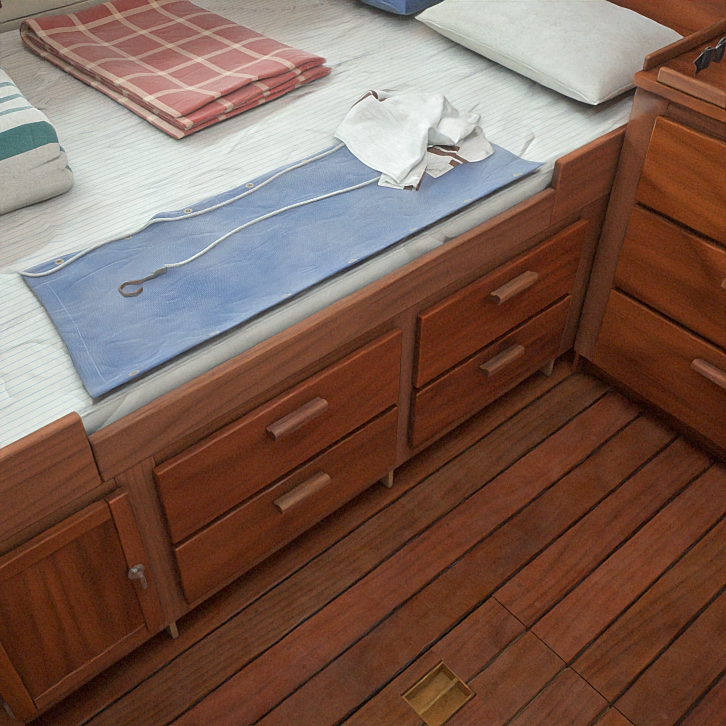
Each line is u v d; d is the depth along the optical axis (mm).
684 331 1998
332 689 1741
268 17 2378
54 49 2106
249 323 1469
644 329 2082
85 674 1596
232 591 1898
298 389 1574
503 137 1928
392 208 1707
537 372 2404
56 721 1690
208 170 1810
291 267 1567
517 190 1793
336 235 1640
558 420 2274
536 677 1764
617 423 2270
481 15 2129
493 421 2269
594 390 2356
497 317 1926
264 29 2320
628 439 2230
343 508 2061
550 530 2023
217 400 1455
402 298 1663
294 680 1753
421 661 1786
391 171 1771
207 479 1527
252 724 1695
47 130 1654
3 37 2264
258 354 1464
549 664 1785
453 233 1713
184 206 1711
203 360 1424
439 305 1749
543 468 2157
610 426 2262
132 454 1385
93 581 1474
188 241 1611
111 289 1509
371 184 1765
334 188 1750
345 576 1927
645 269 1997
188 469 1475
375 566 1954
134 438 1368
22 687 1491
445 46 2256
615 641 1824
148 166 1815
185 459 1457
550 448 2205
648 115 1831
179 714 1705
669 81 1733
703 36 1868
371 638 1821
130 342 1416
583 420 2276
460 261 1731
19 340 1430
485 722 1697
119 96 1994
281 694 1732
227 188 1762
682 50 1839
